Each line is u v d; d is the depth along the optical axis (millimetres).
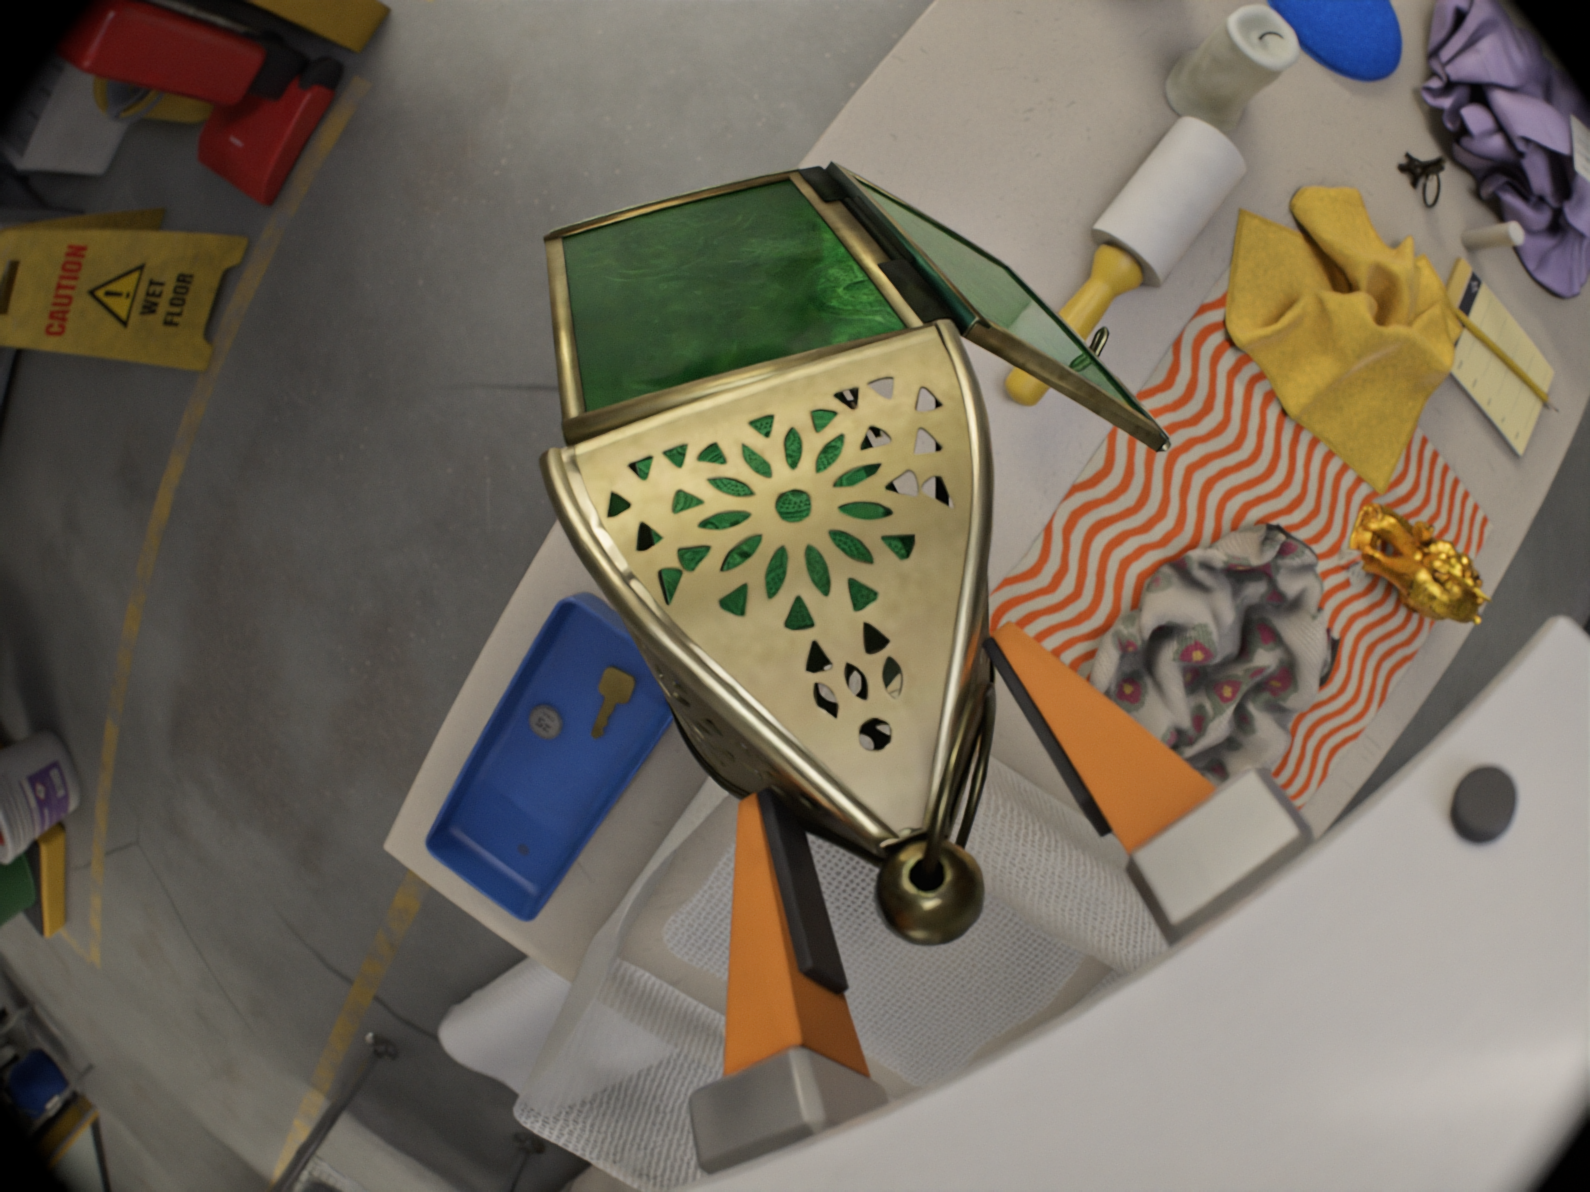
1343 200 426
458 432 1417
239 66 1002
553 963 636
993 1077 59
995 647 115
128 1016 2060
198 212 1347
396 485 1452
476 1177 1949
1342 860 53
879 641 165
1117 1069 53
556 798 592
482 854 611
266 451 1462
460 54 1238
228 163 1253
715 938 610
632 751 575
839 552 109
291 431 1447
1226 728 487
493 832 606
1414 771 53
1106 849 520
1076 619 527
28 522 1589
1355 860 52
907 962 602
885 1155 59
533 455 1415
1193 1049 51
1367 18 374
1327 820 545
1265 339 453
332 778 1627
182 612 1578
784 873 110
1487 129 355
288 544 1505
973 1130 56
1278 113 428
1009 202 470
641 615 107
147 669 1632
